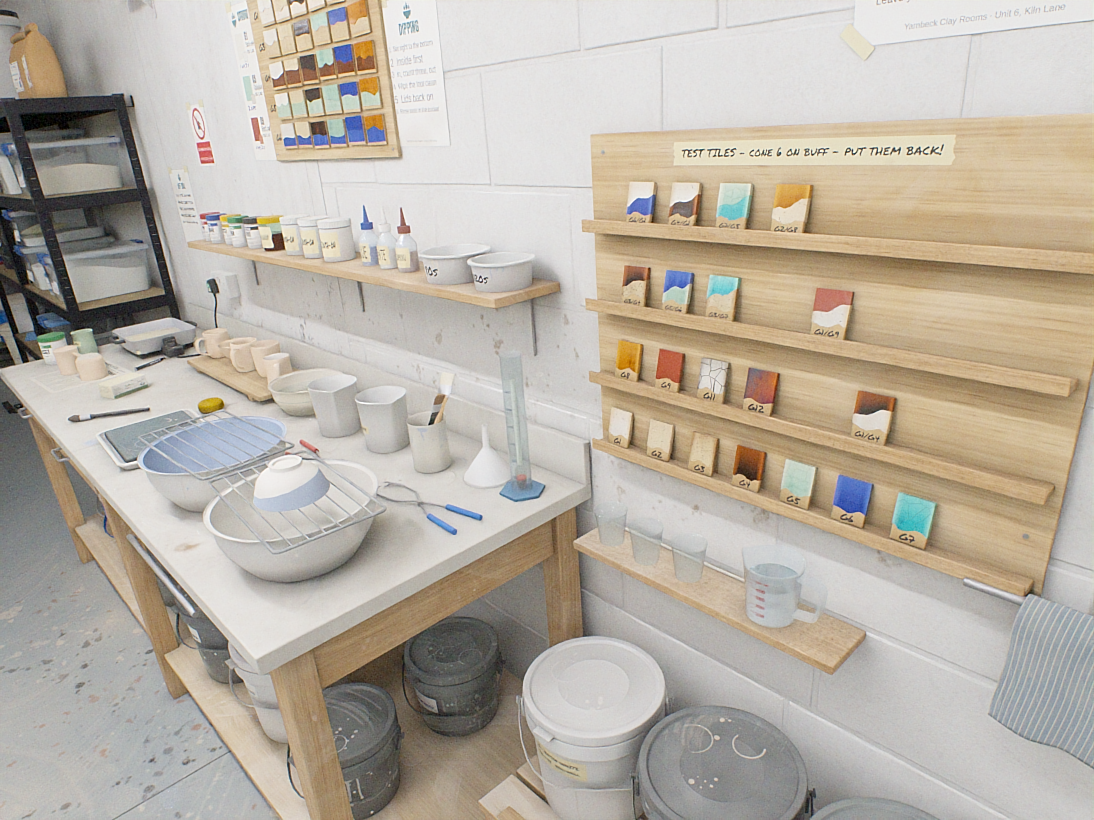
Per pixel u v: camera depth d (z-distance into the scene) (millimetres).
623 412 1402
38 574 2994
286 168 2143
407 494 1579
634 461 1373
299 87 1922
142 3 2546
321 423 1891
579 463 1552
